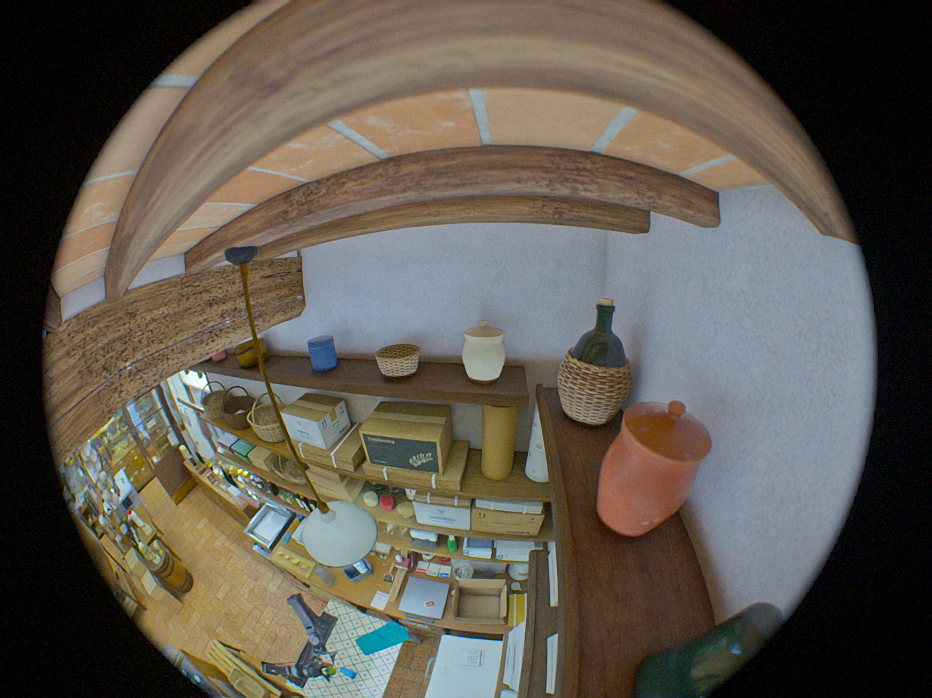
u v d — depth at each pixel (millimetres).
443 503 1086
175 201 92
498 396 803
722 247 242
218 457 2741
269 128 78
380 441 971
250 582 1518
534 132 222
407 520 1188
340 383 900
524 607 1164
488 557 1262
